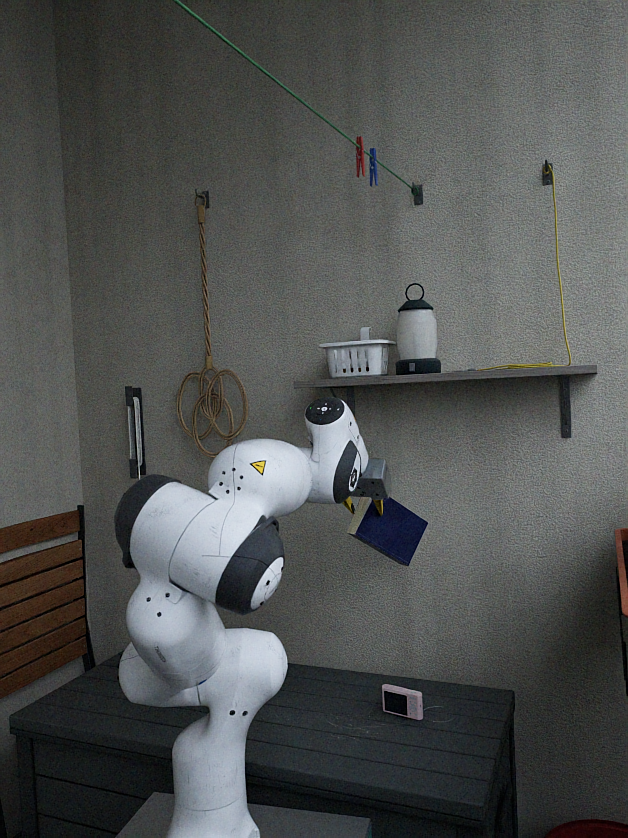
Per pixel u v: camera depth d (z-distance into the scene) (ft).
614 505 5.011
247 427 6.166
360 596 5.825
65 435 6.752
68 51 6.726
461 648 5.509
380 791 4.012
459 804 3.830
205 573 2.504
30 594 6.041
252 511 2.683
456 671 5.534
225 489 2.726
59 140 6.803
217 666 3.023
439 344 5.450
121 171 6.555
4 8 6.214
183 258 6.336
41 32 6.625
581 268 5.015
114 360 6.703
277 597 6.136
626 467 4.966
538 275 5.133
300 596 6.047
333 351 5.259
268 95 5.916
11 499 6.112
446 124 5.340
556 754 5.263
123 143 6.529
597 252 4.967
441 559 5.535
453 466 5.457
